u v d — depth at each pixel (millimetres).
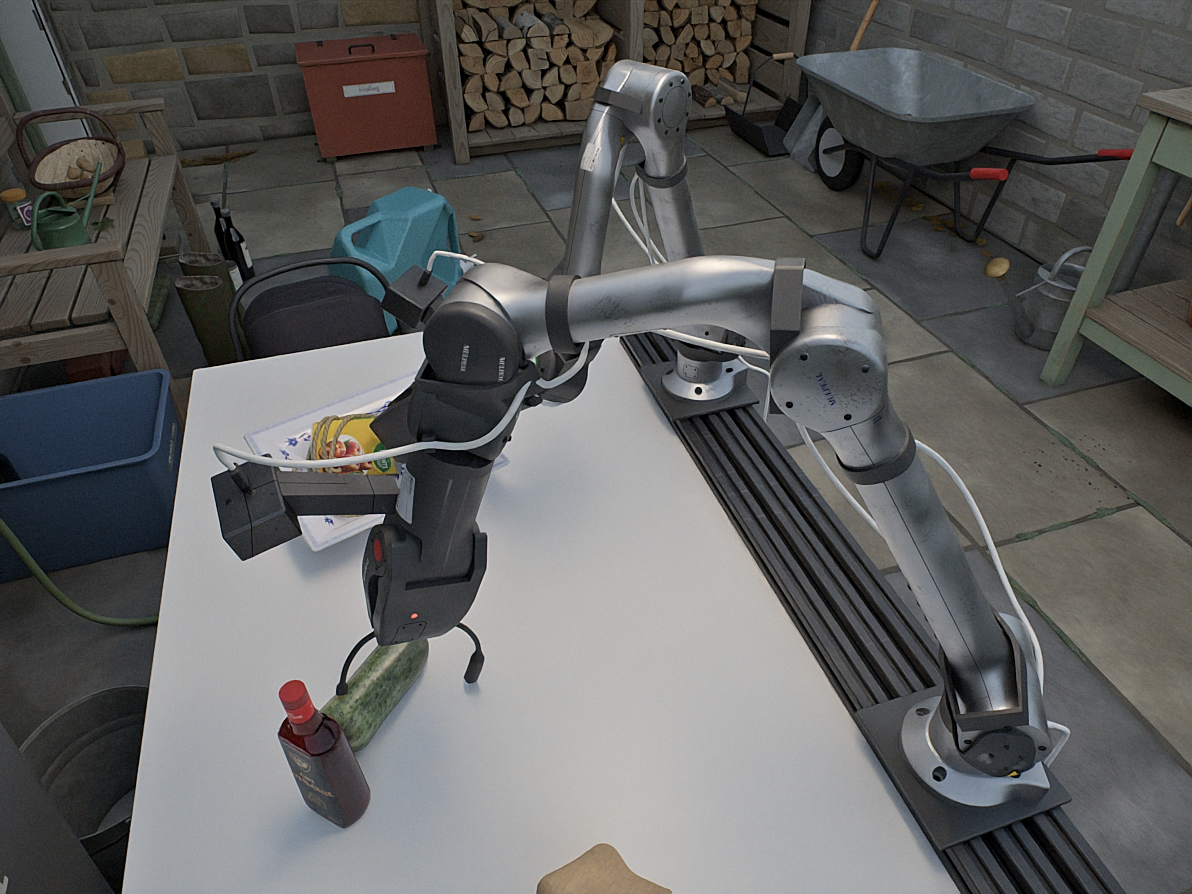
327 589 911
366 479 631
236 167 3956
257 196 3673
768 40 4359
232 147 4177
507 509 1009
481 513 1004
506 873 671
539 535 974
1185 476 2154
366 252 2560
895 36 3613
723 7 4347
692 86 4443
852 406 466
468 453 596
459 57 3797
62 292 2062
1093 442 2267
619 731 772
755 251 3203
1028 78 2978
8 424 1995
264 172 3905
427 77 3888
